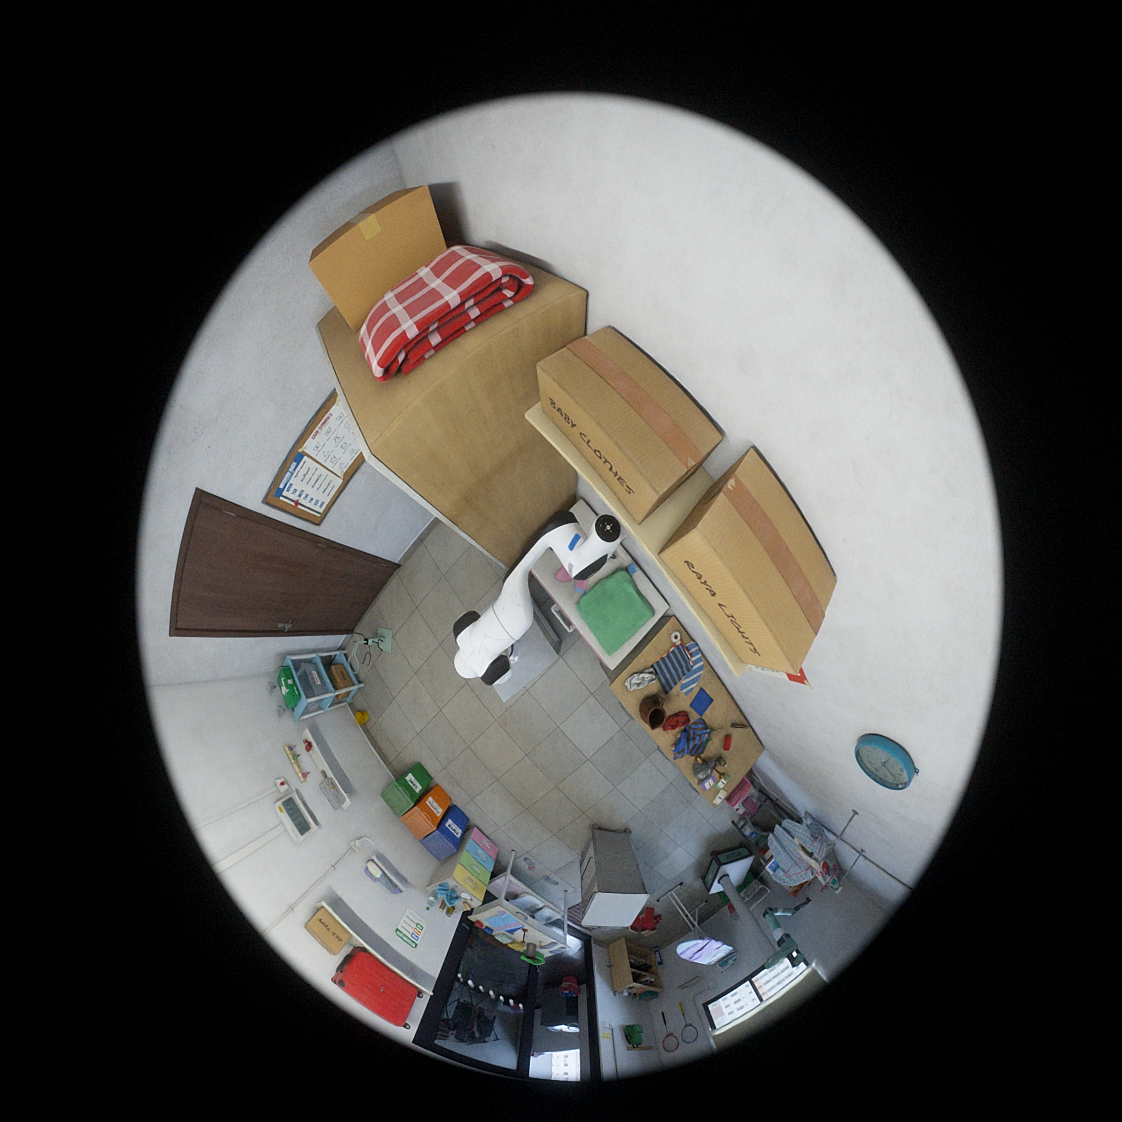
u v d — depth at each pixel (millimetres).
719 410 424
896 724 281
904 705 249
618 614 1427
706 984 925
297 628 1487
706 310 280
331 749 1604
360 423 381
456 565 2378
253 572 855
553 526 716
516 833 2149
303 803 983
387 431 377
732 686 1355
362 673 2282
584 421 459
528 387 577
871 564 274
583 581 1450
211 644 617
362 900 808
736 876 1771
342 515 1364
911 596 198
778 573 366
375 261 282
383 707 2255
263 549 871
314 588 1478
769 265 142
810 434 279
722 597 437
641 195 160
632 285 338
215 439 305
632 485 472
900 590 221
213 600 583
